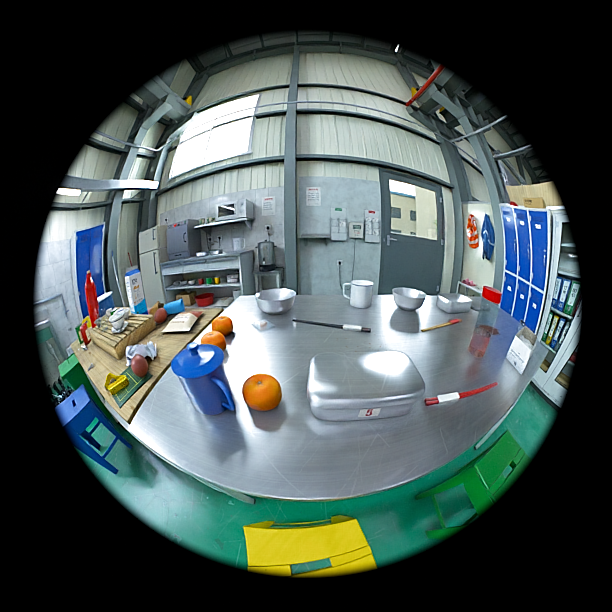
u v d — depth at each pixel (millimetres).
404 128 1830
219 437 194
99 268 1140
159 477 275
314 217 2570
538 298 450
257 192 2434
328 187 2407
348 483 134
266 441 201
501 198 1015
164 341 512
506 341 325
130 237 2144
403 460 150
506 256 1063
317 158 2251
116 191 964
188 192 2390
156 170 1856
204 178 2323
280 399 260
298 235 2697
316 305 694
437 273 2793
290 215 2333
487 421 129
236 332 498
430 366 330
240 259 2185
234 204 2116
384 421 225
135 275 594
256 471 151
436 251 2663
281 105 1777
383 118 1704
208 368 216
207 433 196
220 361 235
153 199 2178
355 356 302
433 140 1789
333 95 1610
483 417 146
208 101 1351
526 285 697
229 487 115
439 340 421
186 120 1451
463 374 278
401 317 576
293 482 140
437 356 358
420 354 376
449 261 2734
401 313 607
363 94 1491
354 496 112
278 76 1151
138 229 2307
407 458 151
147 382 313
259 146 2167
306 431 221
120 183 916
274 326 536
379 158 2194
